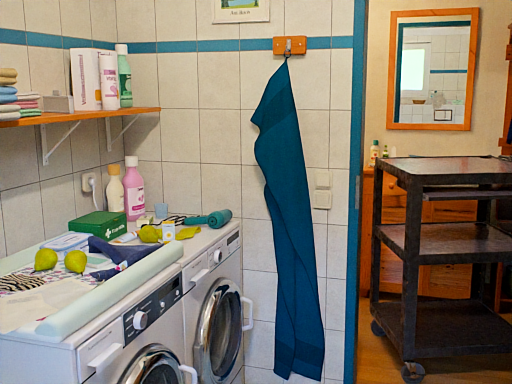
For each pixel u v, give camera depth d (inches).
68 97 72.95
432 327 109.92
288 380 100.31
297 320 96.31
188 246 79.83
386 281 141.73
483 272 121.72
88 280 62.79
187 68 93.91
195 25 91.91
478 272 123.04
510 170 98.27
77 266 64.41
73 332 51.83
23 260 68.79
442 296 138.01
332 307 94.77
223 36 90.84
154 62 95.54
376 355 113.88
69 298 57.31
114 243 77.74
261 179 93.94
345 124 87.70
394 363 110.60
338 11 84.50
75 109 83.08
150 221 91.76
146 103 97.61
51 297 57.76
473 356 113.25
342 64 85.94
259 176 93.94
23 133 75.48
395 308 119.27
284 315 96.74
